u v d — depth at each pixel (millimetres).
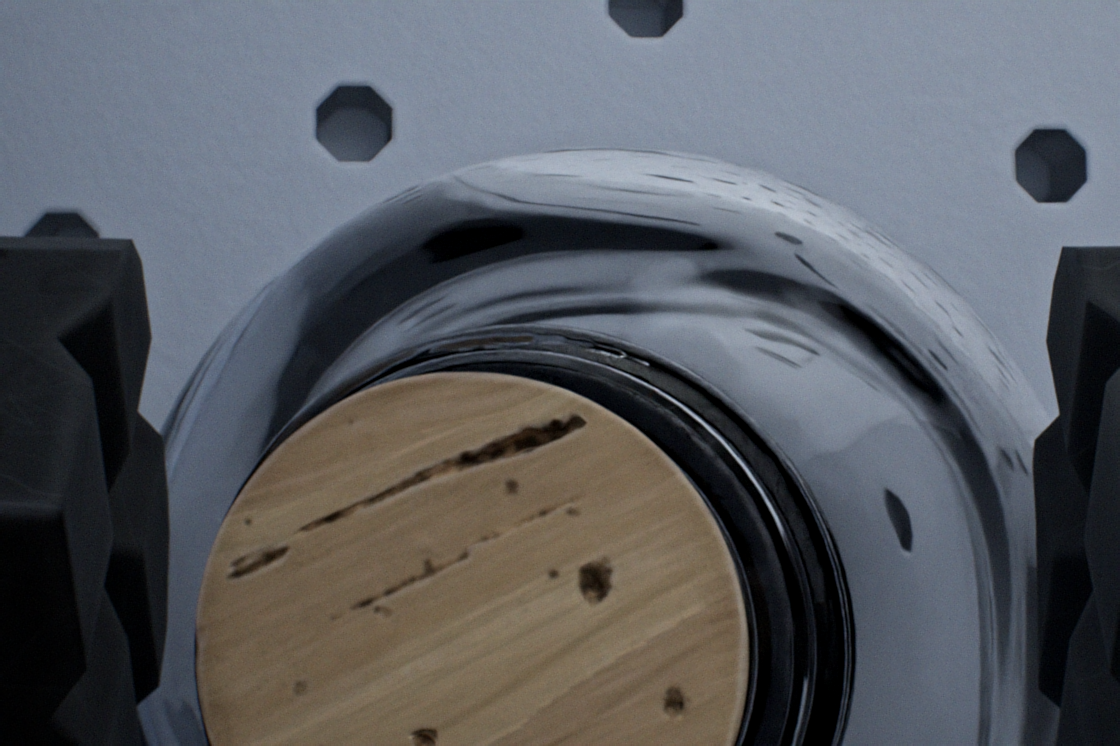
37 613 89
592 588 79
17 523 87
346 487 79
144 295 103
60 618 89
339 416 79
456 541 79
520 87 233
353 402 79
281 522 79
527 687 78
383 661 78
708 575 78
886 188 237
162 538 107
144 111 229
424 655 78
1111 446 92
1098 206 239
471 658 78
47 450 89
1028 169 251
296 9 231
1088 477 100
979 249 238
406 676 78
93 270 97
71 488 88
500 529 79
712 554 78
